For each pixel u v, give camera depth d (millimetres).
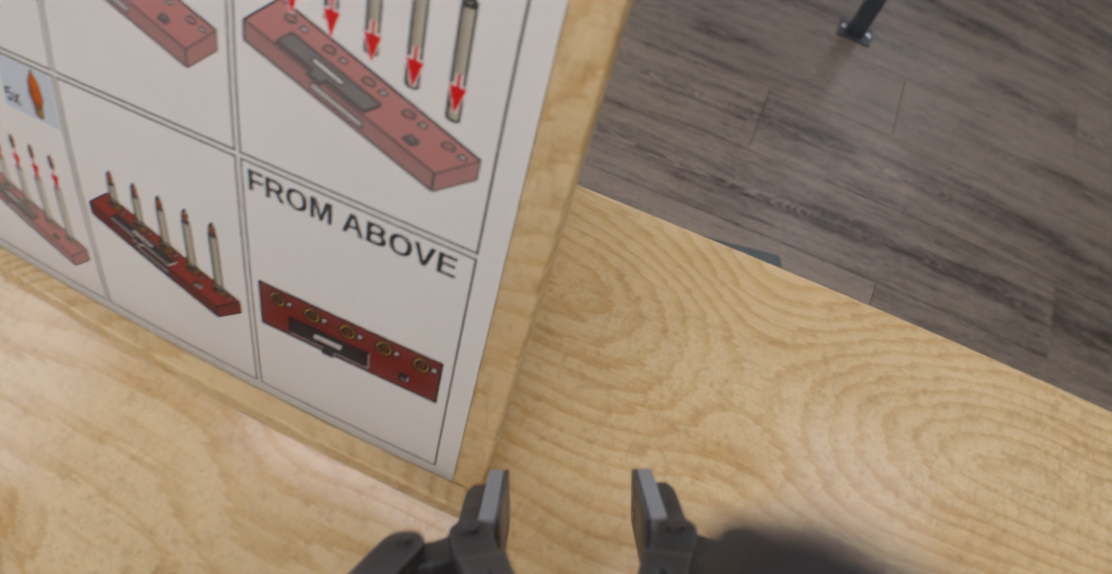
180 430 313
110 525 293
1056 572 311
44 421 308
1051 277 1337
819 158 1403
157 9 199
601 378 336
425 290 232
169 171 241
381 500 308
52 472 300
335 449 296
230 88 208
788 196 1364
